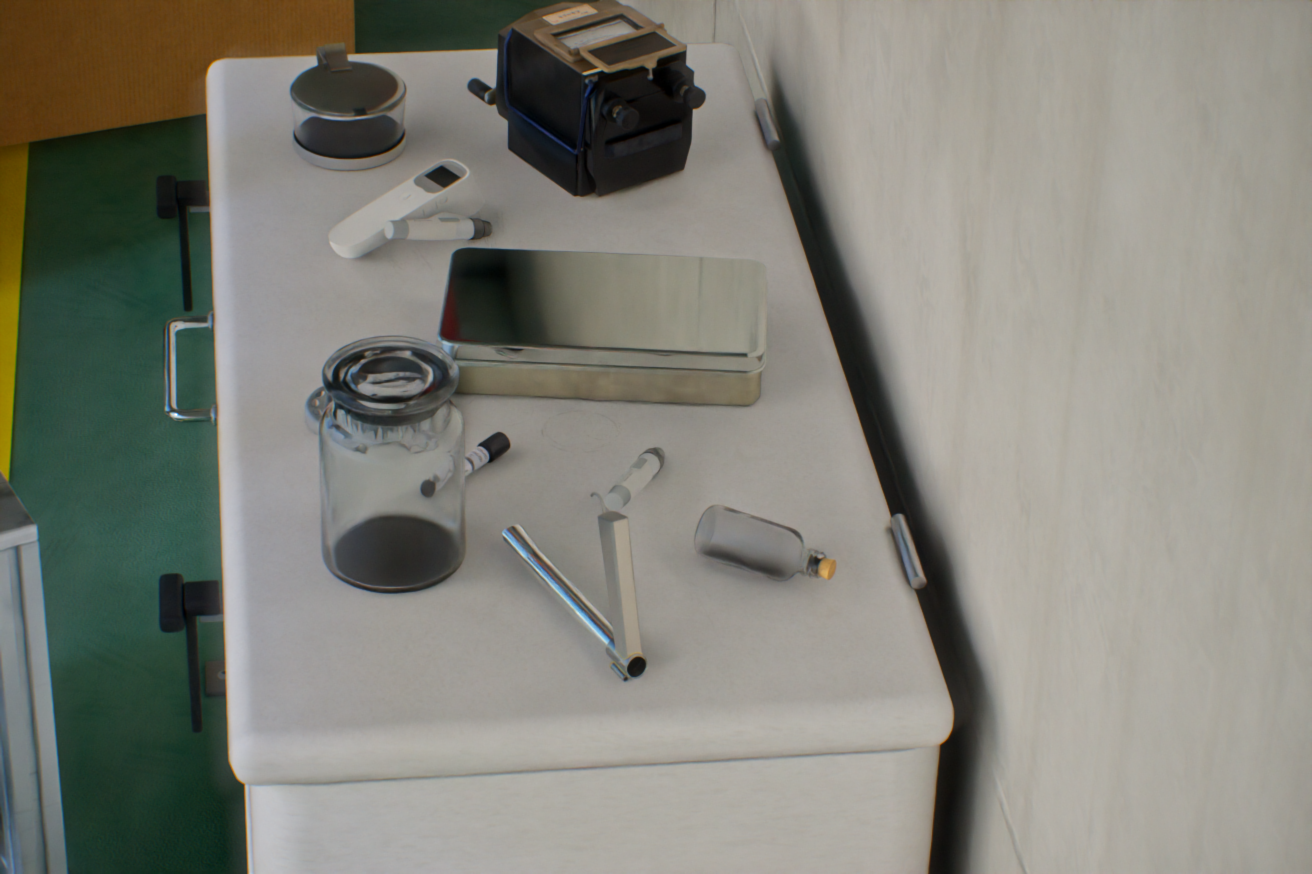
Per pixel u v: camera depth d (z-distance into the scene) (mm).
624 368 2574
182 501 3537
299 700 2274
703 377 2579
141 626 3350
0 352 3772
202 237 4003
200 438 3638
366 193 2864
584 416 2580
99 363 3761
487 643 2333
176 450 3617
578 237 2811
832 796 2332
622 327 2594
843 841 2355
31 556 2622
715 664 2320
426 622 2352
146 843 3073
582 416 2580
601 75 2814
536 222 2830
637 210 2852
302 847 2299
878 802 2340
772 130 2963
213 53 4222
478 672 2305
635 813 2318
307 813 2282
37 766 2736
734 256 2791
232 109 2986
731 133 2973
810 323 2704
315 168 2899
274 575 2394
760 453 2543
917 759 2328
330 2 4248
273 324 2681
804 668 2318
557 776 2291
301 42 4262
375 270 2756
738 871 2358
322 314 2696
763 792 2322
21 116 4164
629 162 2861
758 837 2343
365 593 2379
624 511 2473
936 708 2293
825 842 2354
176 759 3176
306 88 2899
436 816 2297
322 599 2371
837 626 2360
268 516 2456
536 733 2260
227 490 2491
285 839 2297
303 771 2247
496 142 2947
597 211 2849
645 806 2315
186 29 4190
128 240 3992
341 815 2286
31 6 4092
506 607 2369
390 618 2354
